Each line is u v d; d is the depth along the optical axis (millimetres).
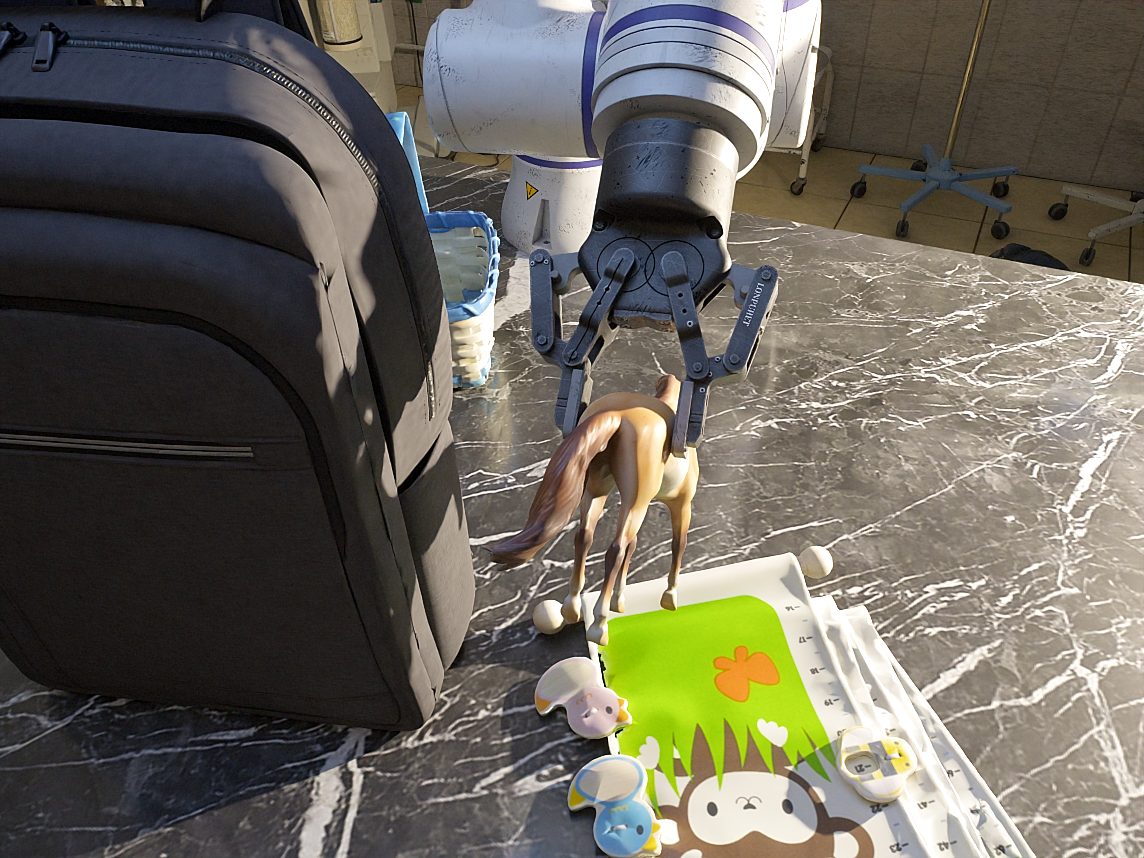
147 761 582
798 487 757
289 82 389
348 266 403
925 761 549
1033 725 578
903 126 3089
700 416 445
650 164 447
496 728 591
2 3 443
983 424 812
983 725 580
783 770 550
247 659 535
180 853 534
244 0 424
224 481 432
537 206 1055
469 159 3284
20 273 375
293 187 356
